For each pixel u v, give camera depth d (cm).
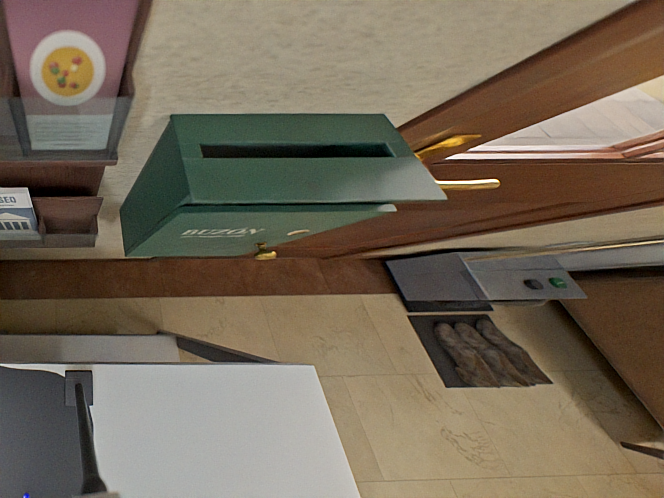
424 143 36.0
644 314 97.2
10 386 46.4
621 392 111.4
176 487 40.8
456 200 57.6
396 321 122.9
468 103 27.3
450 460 100.8
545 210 65.8
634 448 101.0
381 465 99.9
